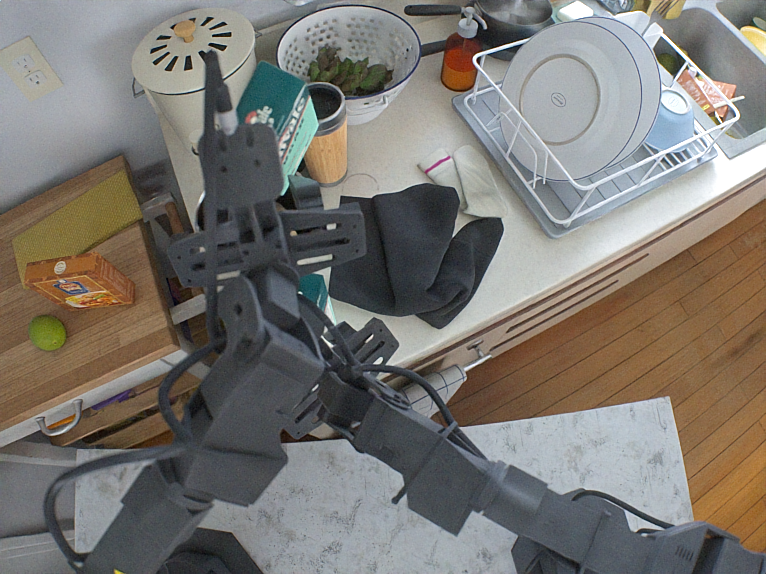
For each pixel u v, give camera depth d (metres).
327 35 0.879
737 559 0.272
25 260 0.764
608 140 0.648
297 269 0.364
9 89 0.653
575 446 0.723
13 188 0.824
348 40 0.914
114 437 1.225
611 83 0.619
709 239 1.785
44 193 0.830
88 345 0.710
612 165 0.691
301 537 0.671
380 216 0.741
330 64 0.770
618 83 0.616
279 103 0.322
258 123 0.256
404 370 0.395
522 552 0.652
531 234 0.750
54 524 0.233
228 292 0.297
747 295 1.683
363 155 0.811
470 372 1.577
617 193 0.778
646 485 0.693
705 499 1.383
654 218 0.764
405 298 0.664
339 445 0.727
